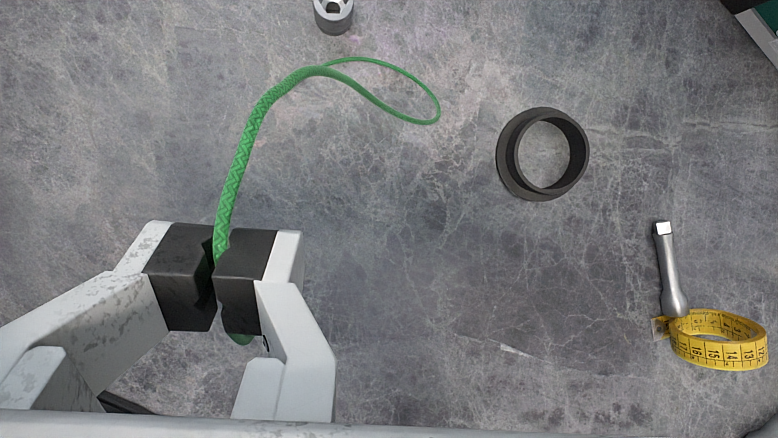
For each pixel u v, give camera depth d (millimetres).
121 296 75
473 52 307
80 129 280
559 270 333
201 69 286
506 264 327
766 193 349
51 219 283
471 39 306
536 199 318
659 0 321
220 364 307
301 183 301
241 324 88
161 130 286
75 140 280
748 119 340
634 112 328
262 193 299
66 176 282
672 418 360
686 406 361
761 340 289
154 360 301
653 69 326
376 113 303
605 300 341
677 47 327
